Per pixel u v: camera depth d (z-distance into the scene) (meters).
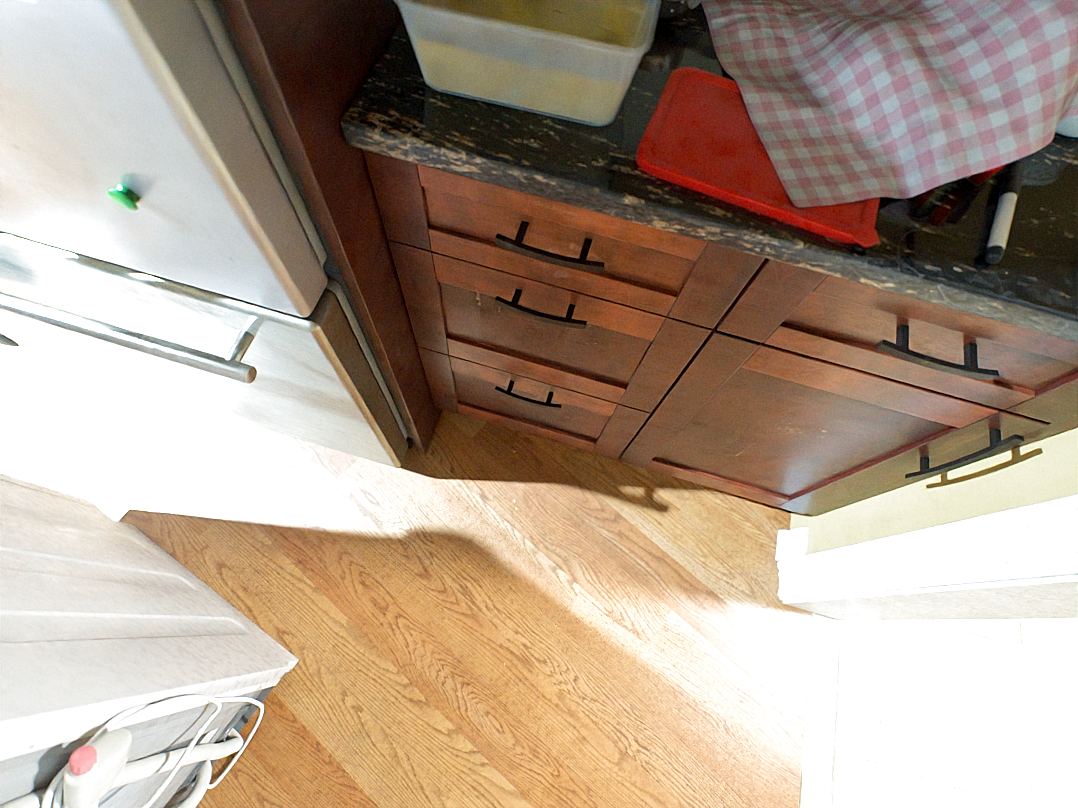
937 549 0.826
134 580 0.941
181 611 0.947
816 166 0.531
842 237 0.503
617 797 1.095
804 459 0.987
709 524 1.324
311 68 0.463
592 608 1.231
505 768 1.101
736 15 0.610
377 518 1.277
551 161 0.522
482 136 0.529
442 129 0.529
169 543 1.225
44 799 0.530
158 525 1.239
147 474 1.281
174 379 1.071
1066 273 0.510
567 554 1.274
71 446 1.295
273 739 1.094
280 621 1.179
